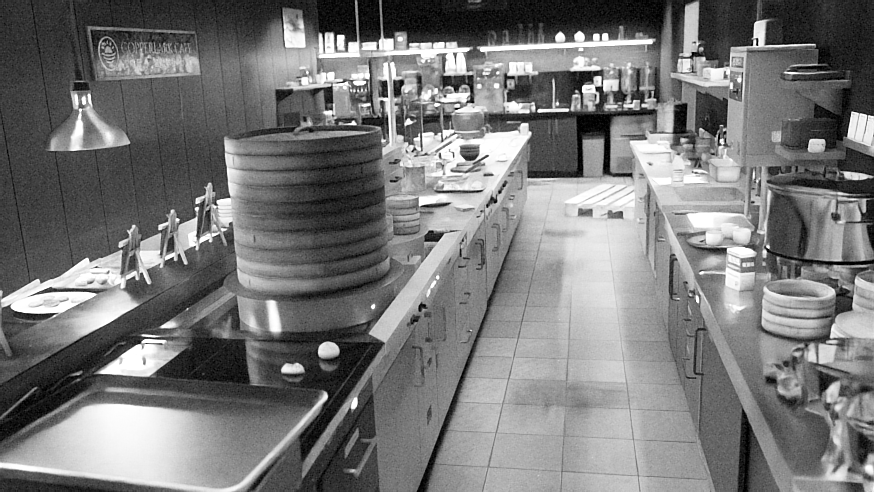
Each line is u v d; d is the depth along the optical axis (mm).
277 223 2393
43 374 1987
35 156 4693
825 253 2361
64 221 4957
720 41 5941
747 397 1963
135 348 2251
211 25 6901
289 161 2339
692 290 2870
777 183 2456
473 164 5282
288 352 2158
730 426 2414
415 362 2828
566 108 10930
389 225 3102
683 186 4627
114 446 1508
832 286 2516
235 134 2630
